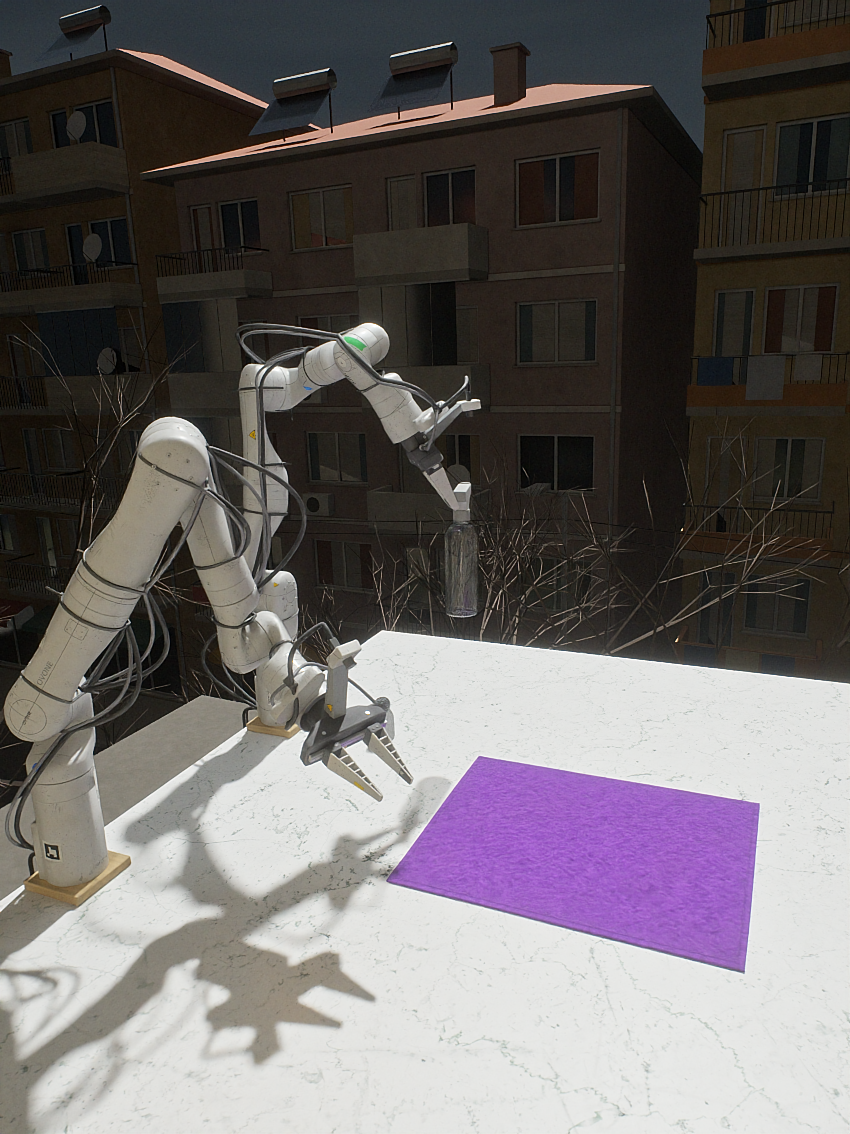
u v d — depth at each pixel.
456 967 1.059
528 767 1.549
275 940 1.120
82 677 1.138
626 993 1.006
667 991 1.007
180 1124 0.855
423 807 1.434
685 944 1.079
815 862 1.244
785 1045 0.924
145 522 1.055
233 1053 0.940
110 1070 0.923
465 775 1.529
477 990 1.020
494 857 1.279
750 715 1.740
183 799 1.488
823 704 1.779
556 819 1.375
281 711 1.090
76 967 1.083
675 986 1.014
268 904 1.194
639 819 1.367
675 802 1.413
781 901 1.161
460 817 1.392
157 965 1.081
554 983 1.026
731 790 1.452
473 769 1.549
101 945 1.122
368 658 2.145
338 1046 0.944
